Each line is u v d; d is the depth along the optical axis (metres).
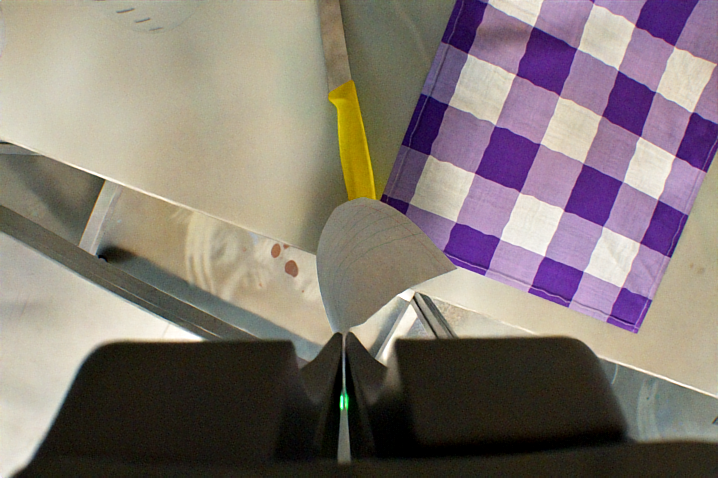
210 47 0.300
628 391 1.391
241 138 0.312
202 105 0.307
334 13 0.299
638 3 0.310
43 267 0.338
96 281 0.347
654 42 0.317
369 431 0.067
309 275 1.252
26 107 0.297
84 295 0.344
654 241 0.345
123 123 0.305
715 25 0.318
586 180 0.332
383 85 0.313
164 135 0.308
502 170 0.326
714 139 0.334
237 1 0.296
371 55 0.309
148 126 0.306
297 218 0.324
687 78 0.324
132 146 0.308
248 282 1.243
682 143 0.332
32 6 0.287
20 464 0.365
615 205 0.337
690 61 0.322
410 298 1.137
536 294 0.345
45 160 1.147
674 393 1.408
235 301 1.250
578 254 0.342
